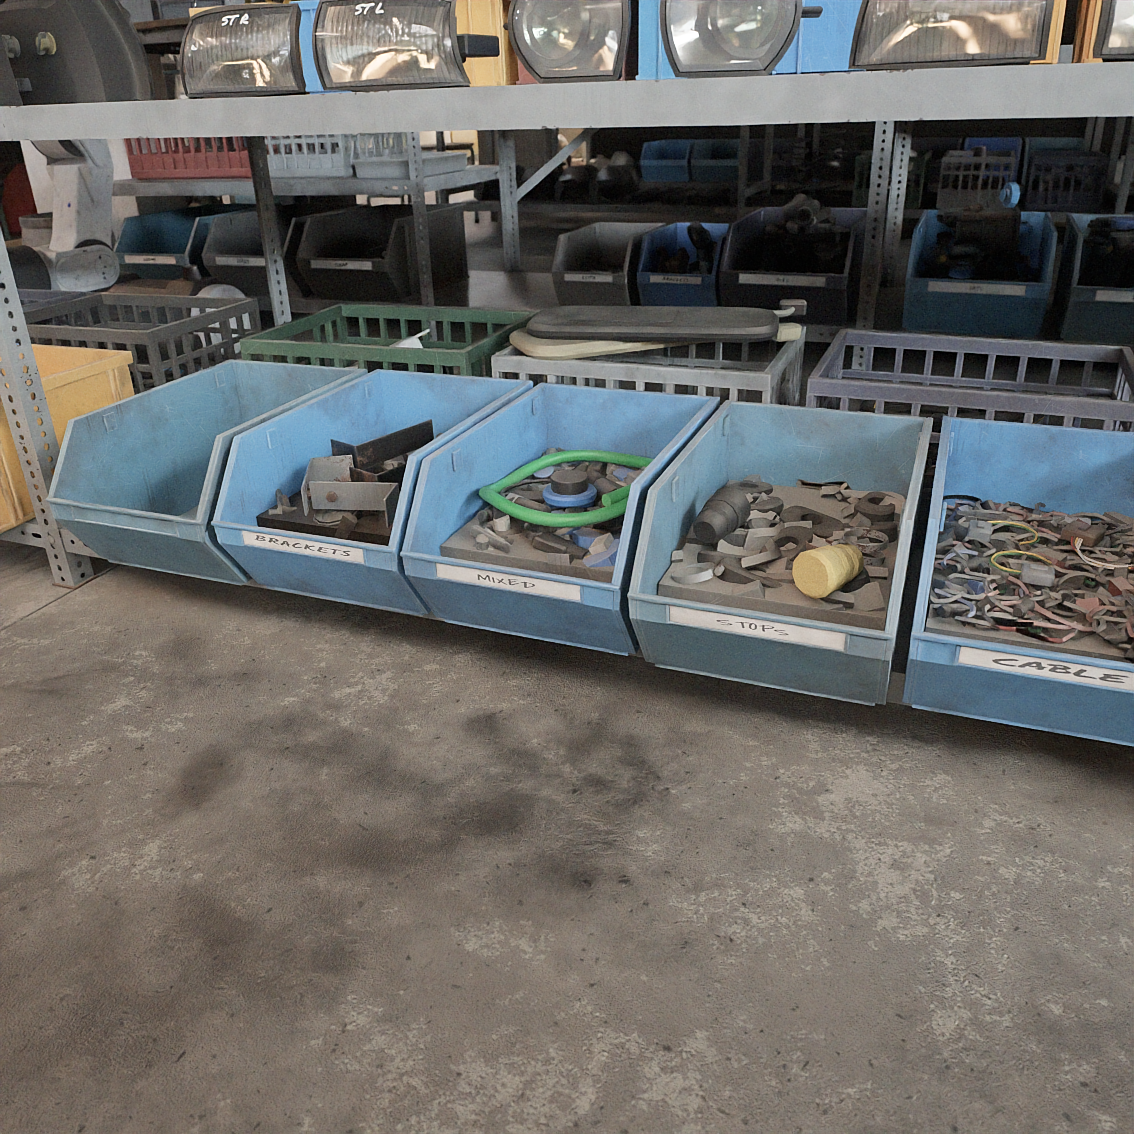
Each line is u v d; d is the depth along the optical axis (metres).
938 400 1.168
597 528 1.100
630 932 0.830
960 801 0.968
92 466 1.261
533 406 1.271
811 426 1.175
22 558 1.569
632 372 1.304
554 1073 0.711
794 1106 0.680
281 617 1.361
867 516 1.093
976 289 2.158
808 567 0.907
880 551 1.017
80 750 1.089
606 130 6.766
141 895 0.884
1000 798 0.969
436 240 2.931
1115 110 0.728
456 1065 0.719
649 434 1.273
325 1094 0.700
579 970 0.795
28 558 1.568
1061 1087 0.685
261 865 0.916
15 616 1.387
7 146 4.677
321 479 1.229
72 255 2.512
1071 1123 0.660
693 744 1.068
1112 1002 0.747
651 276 2.476
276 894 0.882
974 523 1.047
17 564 1.548
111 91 1.524
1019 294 2.129
